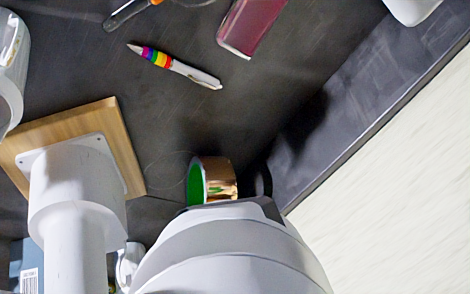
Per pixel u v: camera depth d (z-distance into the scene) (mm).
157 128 496
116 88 425
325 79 528
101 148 458
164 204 637
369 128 464
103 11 349
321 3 426
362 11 453
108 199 437
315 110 539
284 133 579
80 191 408
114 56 392
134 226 661
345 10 444
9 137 400
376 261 443
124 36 379
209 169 521
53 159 420
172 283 85
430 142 416
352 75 498
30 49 348
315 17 439
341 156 491
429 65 411
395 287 417
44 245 408
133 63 408
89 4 339
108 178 455
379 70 466
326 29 458
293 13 425
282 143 579
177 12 379
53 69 376
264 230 107
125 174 519
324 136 518
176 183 603
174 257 96
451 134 397
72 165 420
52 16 333
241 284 80
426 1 175
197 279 83
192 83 458
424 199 410
